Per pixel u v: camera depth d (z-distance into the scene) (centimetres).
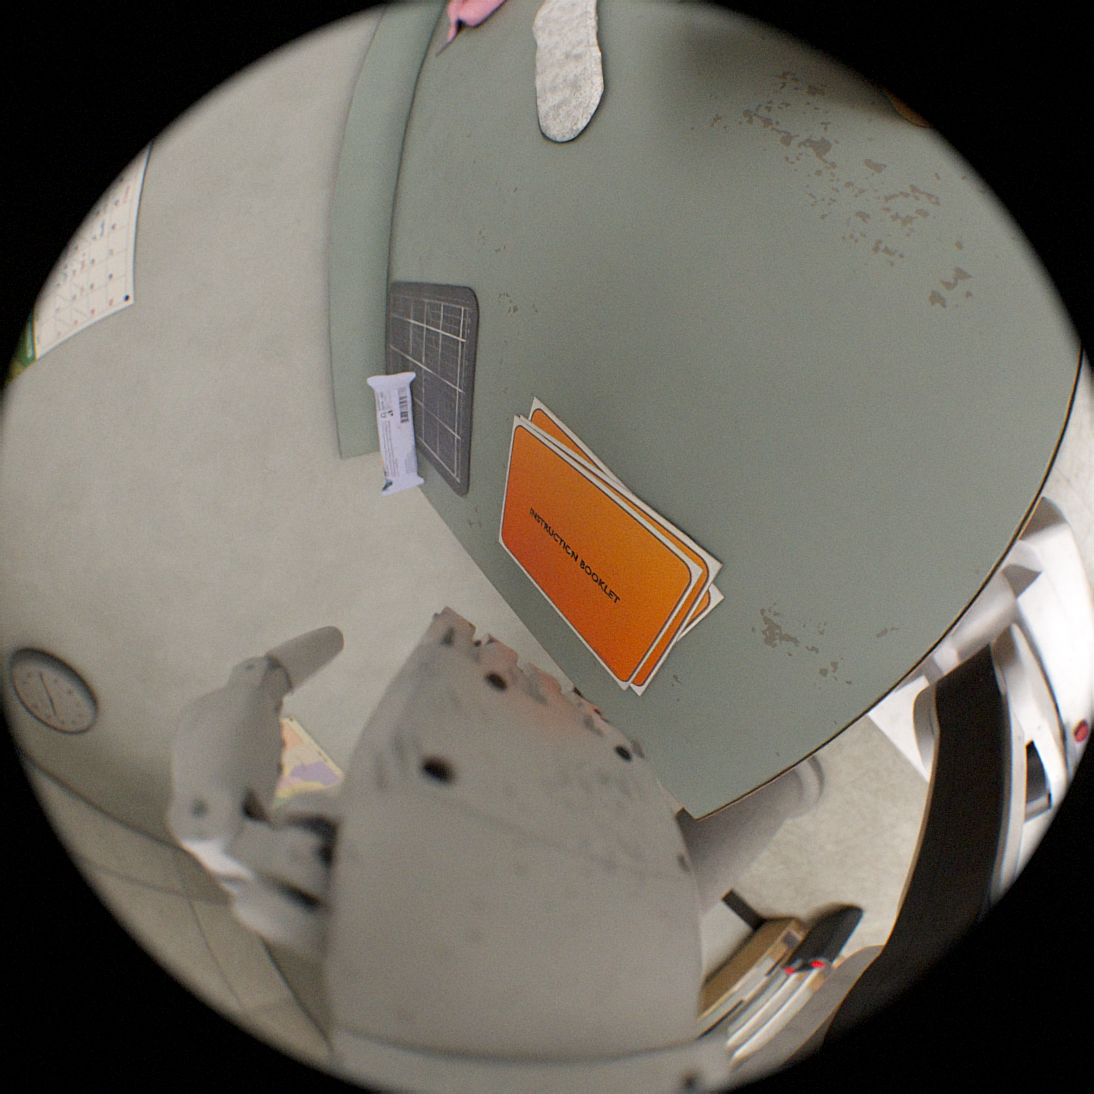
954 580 8.6
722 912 137.1
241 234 27.6
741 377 14.0
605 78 9.9
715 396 15.4
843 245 8.0
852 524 11.9
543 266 20.8
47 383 14.4
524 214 20.1
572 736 8.5
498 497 34.8
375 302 46.0
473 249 26.1
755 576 16.4
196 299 29.0
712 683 20.3
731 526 16.8
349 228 36.0
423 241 32.9
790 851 112.4
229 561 55.2
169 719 58.2
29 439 14.6
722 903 141.9
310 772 106.6
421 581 89.9
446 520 48.3
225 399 41.0
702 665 20.6
